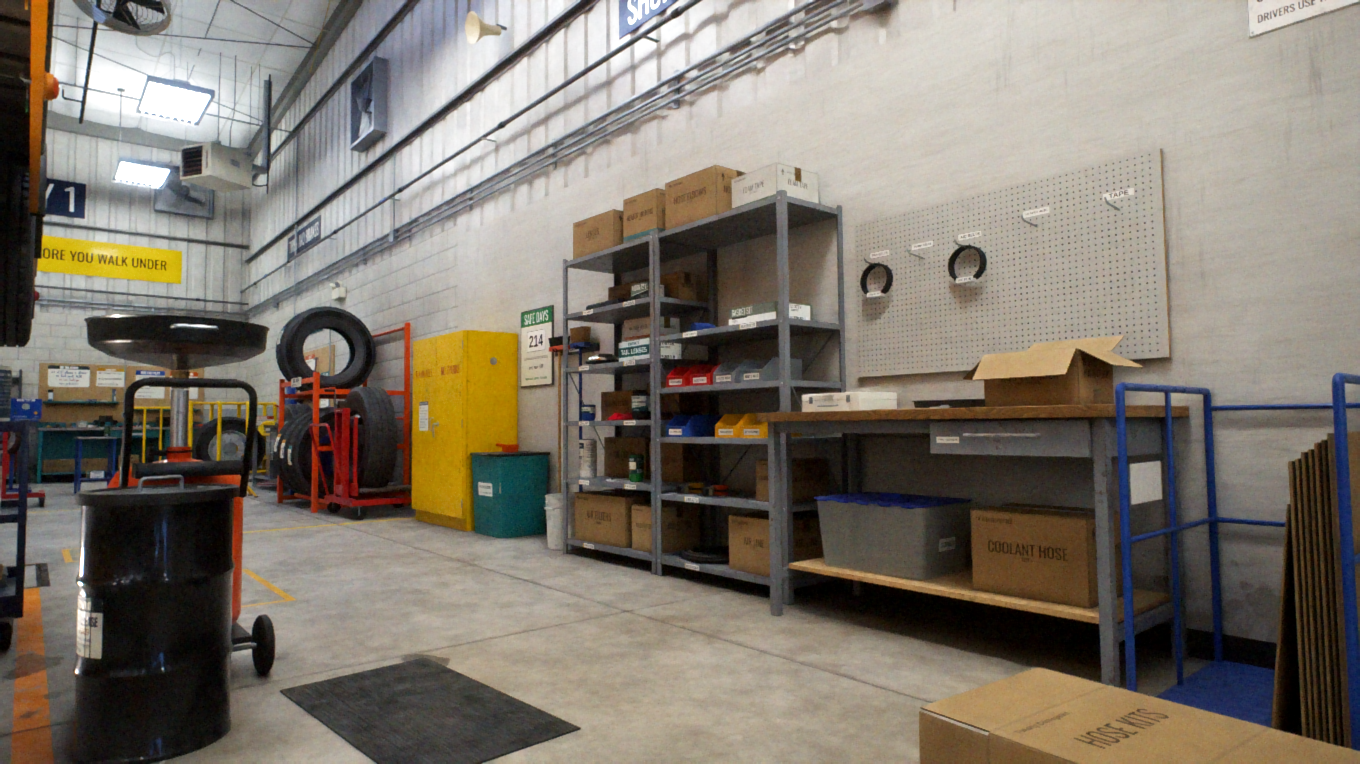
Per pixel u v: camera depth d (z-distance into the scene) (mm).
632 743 2088
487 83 7298
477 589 4083
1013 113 3369
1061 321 3162
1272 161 2659
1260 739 1333
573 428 6011
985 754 1379
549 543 5404
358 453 7444
